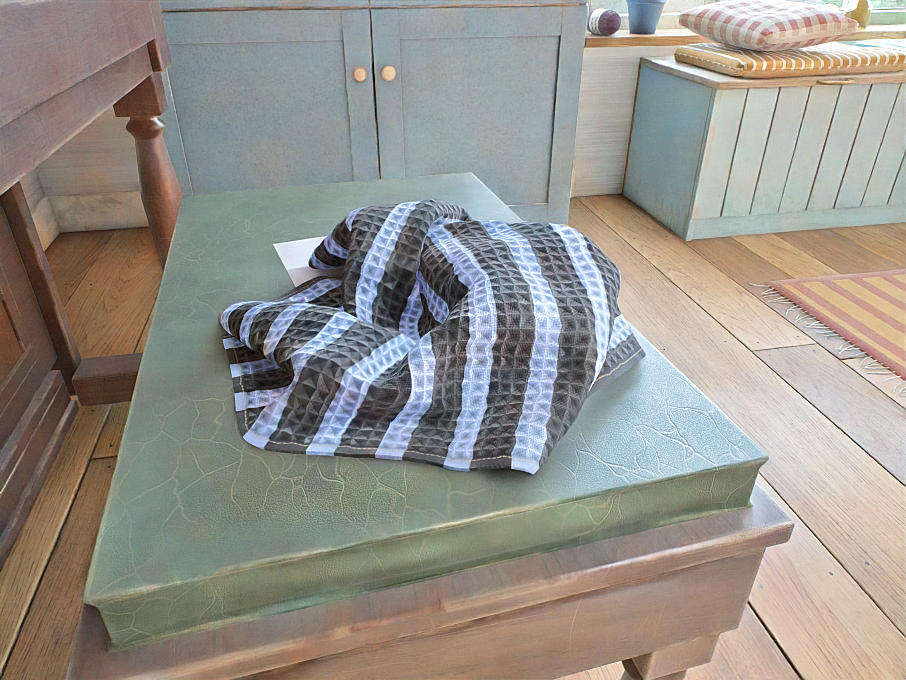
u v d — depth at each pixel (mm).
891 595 881
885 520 998
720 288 1692
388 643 305
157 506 302
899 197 2039
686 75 1859
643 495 322
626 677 446
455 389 355
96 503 1029
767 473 1089
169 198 1033
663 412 364
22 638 826
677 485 326
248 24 1480
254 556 277
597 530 326
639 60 2137
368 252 428
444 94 1650
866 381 1323
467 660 329
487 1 1555
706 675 783
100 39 663
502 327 347
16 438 968
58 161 1942
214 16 1458
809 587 892
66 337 1152
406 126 1671
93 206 2010
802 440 1163
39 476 998
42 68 512
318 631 284
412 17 1540
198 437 345
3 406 951
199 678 275
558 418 334
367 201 676
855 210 2048
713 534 332
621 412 364
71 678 266
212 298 485
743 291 1677
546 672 354
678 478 321
